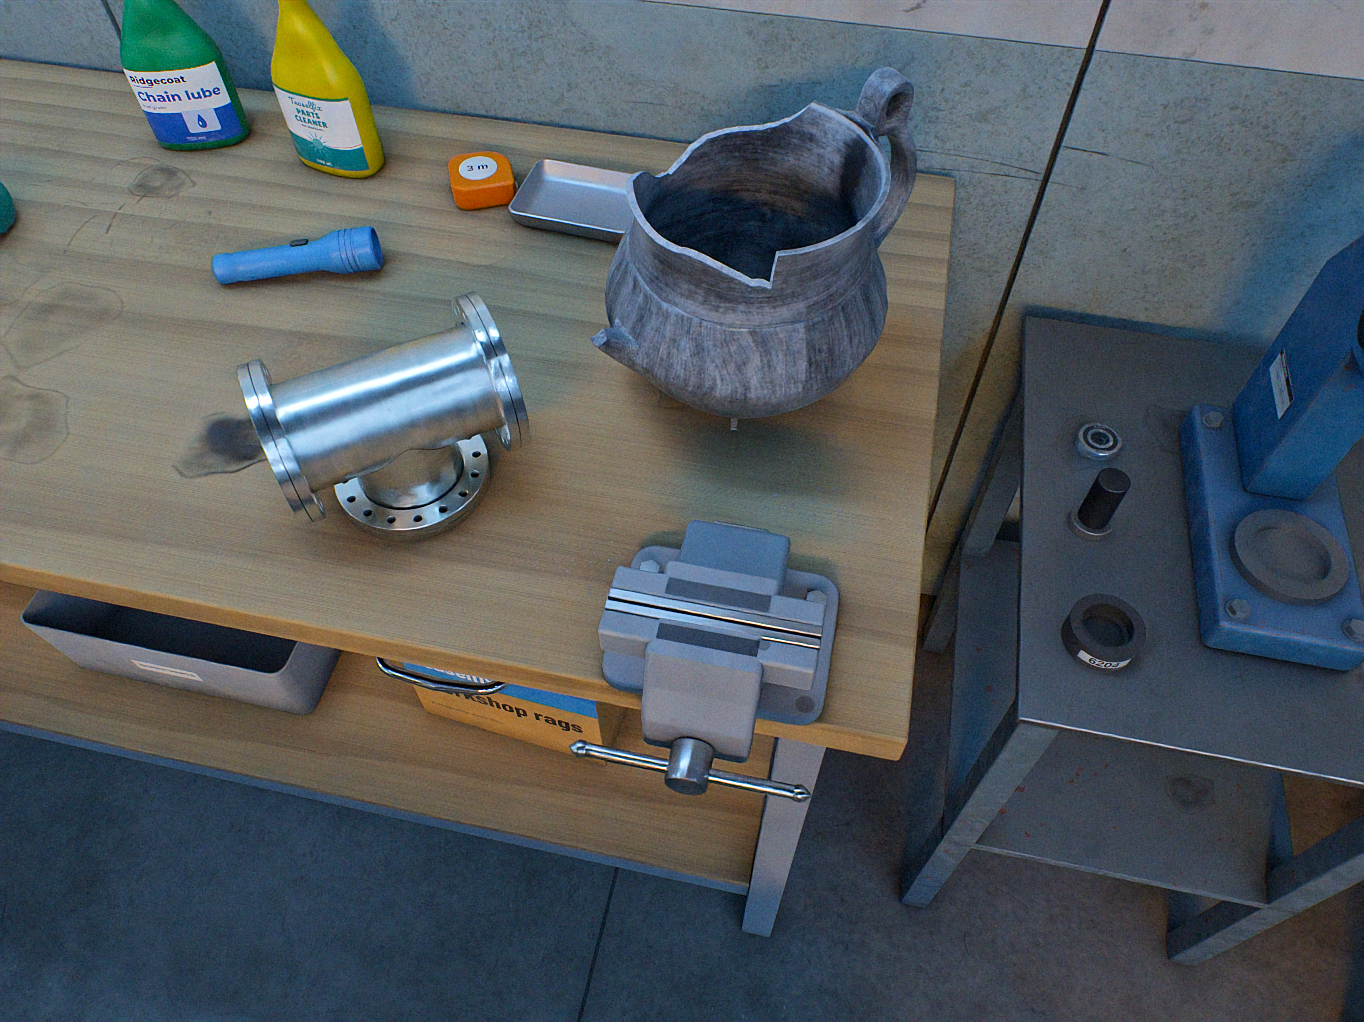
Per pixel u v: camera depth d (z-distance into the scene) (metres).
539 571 0.812
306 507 0.739
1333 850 1.101
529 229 1.069
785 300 0.738
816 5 1.024
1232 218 1.114
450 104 1.214
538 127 1.181
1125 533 1.028
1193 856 1.253
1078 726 0.903
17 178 1.125
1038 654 0.946
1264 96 1.001
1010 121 1.079
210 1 1.170
